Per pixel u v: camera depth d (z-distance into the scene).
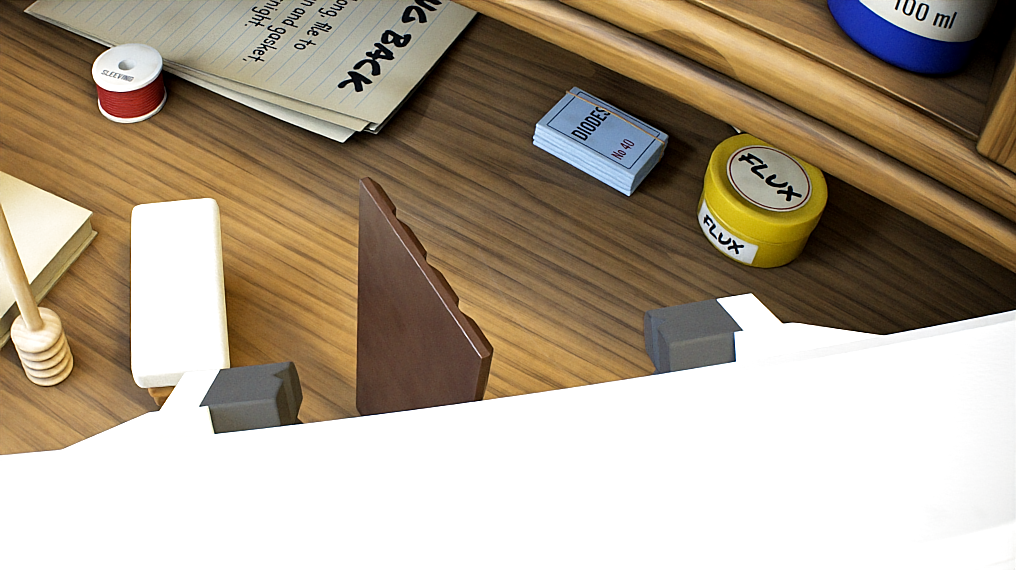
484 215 0.473
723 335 0.122
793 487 0.065
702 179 0.492
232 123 0.507
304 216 0.470
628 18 0.278
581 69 0.540
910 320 0.441
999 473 0.060
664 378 0.088
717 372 0.087
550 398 0.088
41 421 0.399
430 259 0.456
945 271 0.460
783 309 0.444
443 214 0.473
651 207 0.479
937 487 0.061
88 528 0.076
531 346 0.429
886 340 0.086
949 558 0.055
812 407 0.076
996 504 0.057
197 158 0.491
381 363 0.359
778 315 0.441
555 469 0.075
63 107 0.513
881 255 0.465
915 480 0.062
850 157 0.264
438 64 0.538
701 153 0.503
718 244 0.461
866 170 0.263
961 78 0.260
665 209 0.479
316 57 0.533
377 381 0.370
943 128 0.246
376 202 0.311
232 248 0.457
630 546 0.063
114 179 0.482
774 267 0.459
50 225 0.444
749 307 0.129
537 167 0.493
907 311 0.444
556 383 0.418
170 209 0.412
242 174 0.485
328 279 0.448
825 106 0.258
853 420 0.072
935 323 0.440
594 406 0.084
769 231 0.438
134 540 0.074
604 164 0.482
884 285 0.454
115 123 0.505
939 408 0.071
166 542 0.073
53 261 0.438
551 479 0.073
